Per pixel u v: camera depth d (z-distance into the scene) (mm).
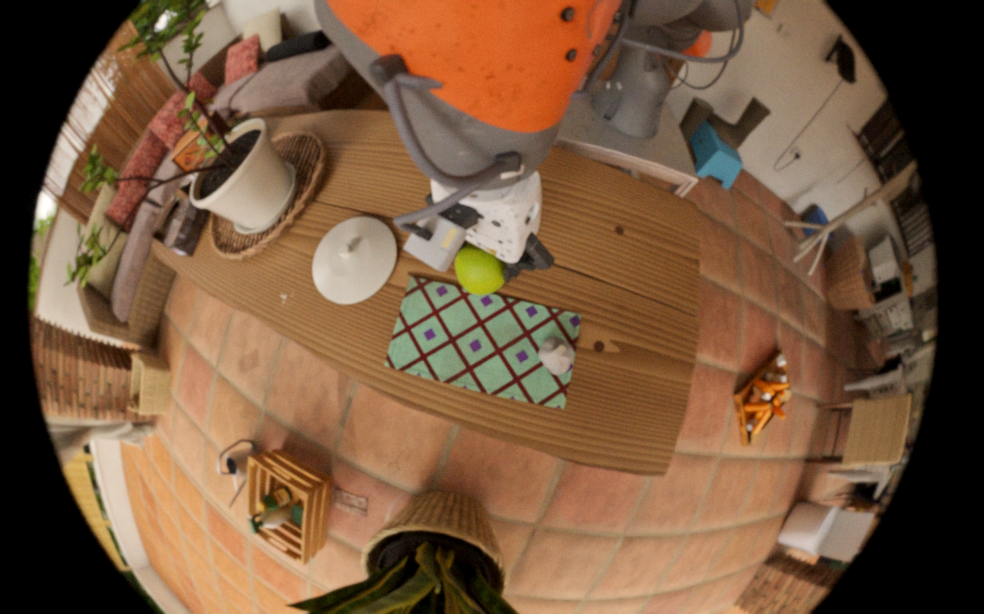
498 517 830
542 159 155
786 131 805
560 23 56
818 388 866
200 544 596
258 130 404
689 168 642
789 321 1007
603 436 426
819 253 928
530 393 447
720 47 668
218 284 509
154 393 767
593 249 522
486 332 475
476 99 90
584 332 477
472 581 497
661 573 681
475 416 440
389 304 493
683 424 903
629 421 432
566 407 443
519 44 63
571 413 439
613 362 462
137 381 713
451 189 194
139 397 708
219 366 966
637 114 600
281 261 520
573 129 665
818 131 576
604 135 662
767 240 1153
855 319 932
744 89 803
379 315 487
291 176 545
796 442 790
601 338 474
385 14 52
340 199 560
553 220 539
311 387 959
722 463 832
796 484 691
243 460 728
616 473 865
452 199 130
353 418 932
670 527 765
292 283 506
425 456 898
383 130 620
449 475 879
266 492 811
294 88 938
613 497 836
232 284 508
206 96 1004
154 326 959
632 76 510
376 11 50
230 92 1032
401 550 546
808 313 1015
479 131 111
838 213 861
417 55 69
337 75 1079
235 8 676
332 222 543
